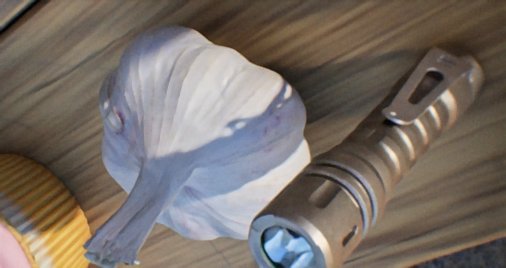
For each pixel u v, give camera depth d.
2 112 0.366
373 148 0.217
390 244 0.291
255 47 0.287
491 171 0.261
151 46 0.271
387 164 0.217
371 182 0.208
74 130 0.348
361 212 0.205
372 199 0.208
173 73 0.265
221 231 0.274
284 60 0.283
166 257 0.350
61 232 0.354
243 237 0.274
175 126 0.259
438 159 0.269
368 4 0.260
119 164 0.272
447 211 0.274
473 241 0.275
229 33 0.290
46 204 0.354
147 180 0.256
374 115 0.228
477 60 0.250
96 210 0.360
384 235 0.290
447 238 0.278
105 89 0.278
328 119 0.283
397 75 0.264
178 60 0.267
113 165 0.274
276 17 0.278
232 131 0.256
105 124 0.276
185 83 0.261
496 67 0.248
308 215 0.195
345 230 0.199
